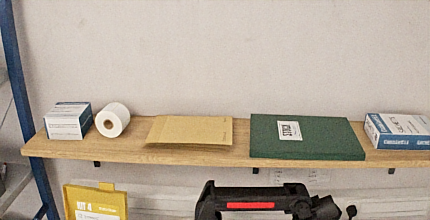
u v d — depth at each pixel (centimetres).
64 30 98.9
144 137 96.2
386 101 103.1
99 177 120.5
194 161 87.0
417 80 99.6
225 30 97.0
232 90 104.4
